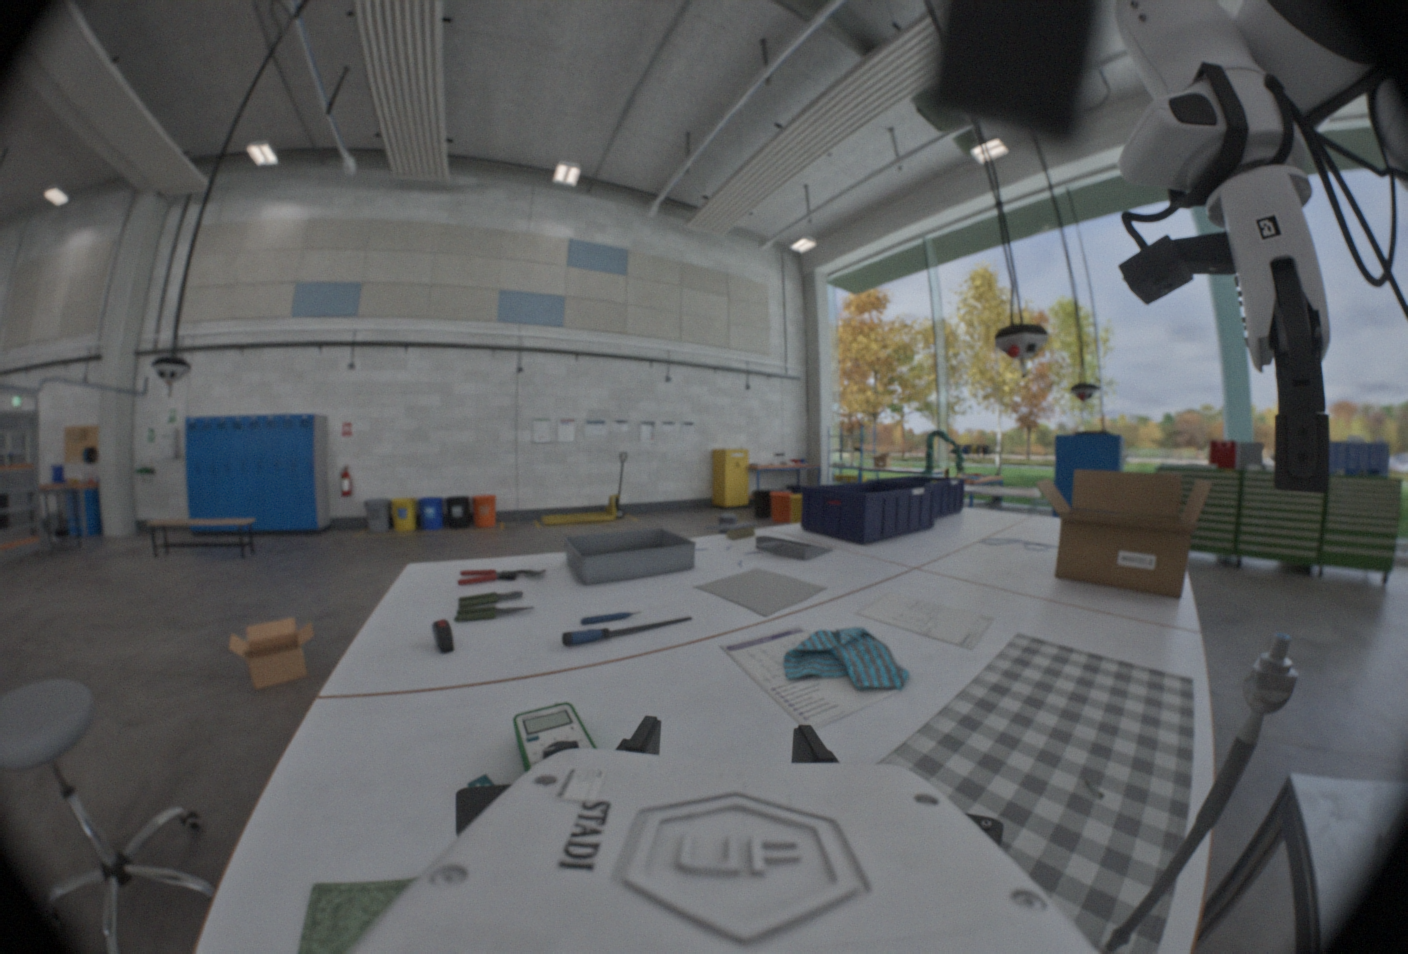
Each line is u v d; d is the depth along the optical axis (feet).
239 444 12.077
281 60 6.710
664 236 24.555
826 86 13.590
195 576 7.052
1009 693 1.559
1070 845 0.646
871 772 0.239
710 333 26.424
